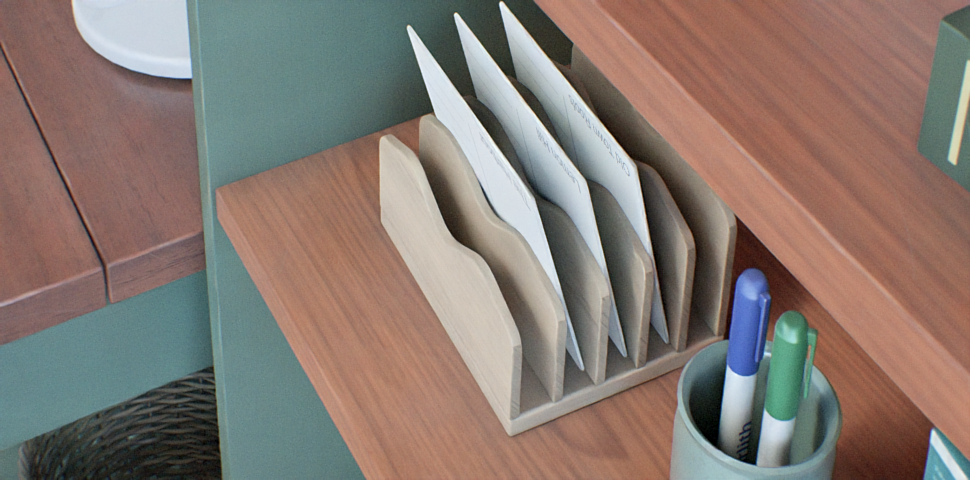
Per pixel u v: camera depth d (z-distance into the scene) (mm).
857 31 470
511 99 799
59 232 968
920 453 779
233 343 977
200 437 1463
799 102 441
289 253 876
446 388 801
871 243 395
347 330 831
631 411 794
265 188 918
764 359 695
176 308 1034
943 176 417
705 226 809
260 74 900
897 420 795
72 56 1111
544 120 849
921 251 394
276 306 856
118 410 1644
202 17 863
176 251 970
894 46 464
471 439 776
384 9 928
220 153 909
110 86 1086
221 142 906
